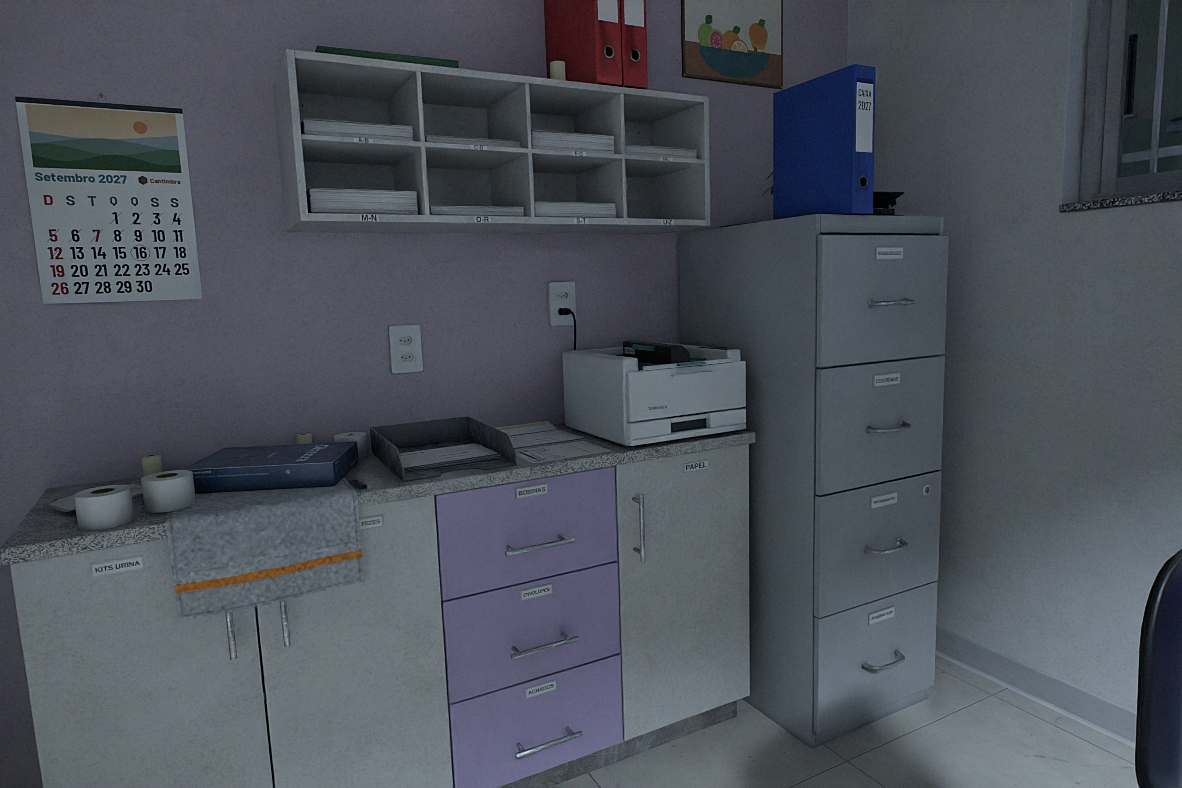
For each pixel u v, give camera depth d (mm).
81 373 1609
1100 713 2004
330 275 1830
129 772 1349
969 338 2248
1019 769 1860
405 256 1912
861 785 1821
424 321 1953
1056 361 2026
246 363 1761
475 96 1836
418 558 1566
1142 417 1853
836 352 1830
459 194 1953
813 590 1909
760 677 2131
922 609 2097
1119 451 1908
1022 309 2096
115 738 1333
